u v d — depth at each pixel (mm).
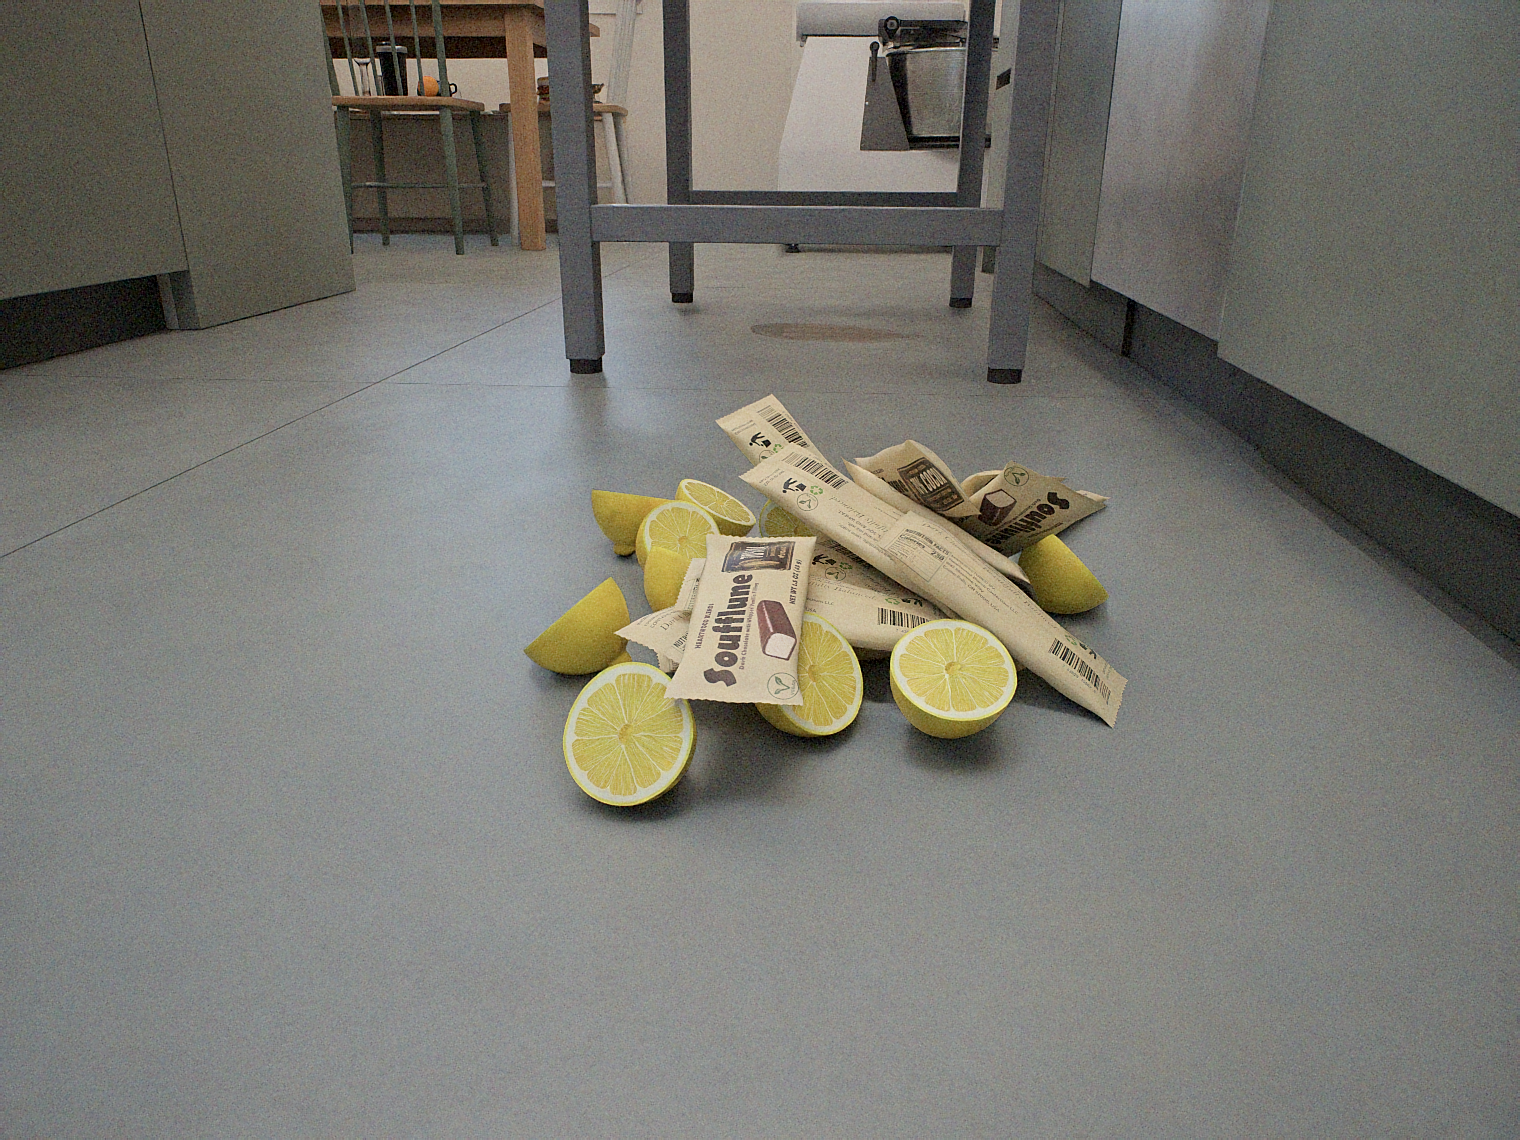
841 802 493
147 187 1683
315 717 566
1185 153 1151
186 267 1789
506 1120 329
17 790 499
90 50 1547
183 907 422
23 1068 347
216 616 690
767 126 4539
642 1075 345
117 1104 334
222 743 540
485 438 1135
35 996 377
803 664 539
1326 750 539
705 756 531
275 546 815
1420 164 674
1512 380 574
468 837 466
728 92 4503
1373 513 838
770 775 514
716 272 2843
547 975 387
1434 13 664
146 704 578
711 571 562
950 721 503
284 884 435
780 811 486
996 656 532
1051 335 1832
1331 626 684
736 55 4448
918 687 514
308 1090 339
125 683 601
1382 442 710
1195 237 1108
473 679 608
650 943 404
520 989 381
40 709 572
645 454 1076
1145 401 1328
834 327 1905
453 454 1072
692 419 1223
